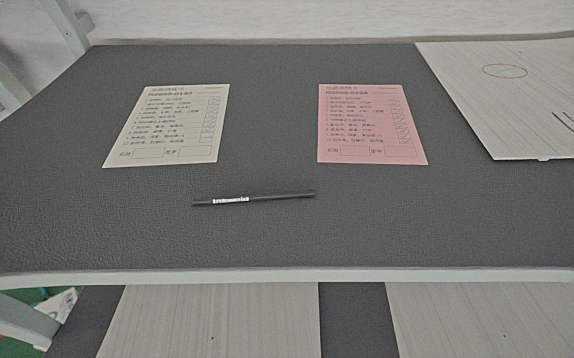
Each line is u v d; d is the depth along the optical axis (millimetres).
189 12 688
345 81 577
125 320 602
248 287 646
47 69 782
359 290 645
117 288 651
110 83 572
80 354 567
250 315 607
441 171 408
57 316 955
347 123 484
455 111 505
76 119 494
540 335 582
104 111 509
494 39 734
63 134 467
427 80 575
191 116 498
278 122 488
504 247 329
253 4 677
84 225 351
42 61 768
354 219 354
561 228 345
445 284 650
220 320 601
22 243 335
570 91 531
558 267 314
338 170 411
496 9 688
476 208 365
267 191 385
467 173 406
